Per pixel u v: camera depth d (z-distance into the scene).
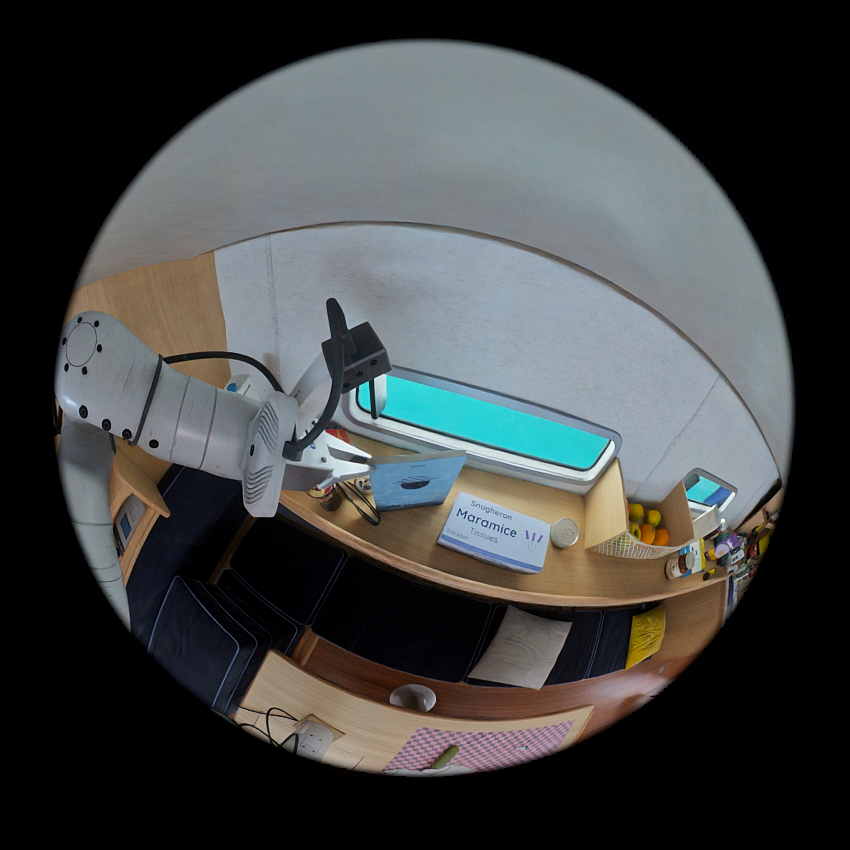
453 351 0.434
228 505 0.634
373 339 0.155
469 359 0.436
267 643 0.341
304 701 0.159
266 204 0.124
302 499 0.447
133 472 0.226
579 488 0.516
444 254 0.321
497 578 0.370
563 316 0.330
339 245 0.340
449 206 0.137
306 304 0.437
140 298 0.197
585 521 0.460
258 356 0.554
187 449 0.096
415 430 0.565
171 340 0.350
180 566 0.343
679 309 0.105
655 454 0.396
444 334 0.416
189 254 0.248
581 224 0.091
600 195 0.052
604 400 0.394
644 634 0.312
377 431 0.571
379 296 0.396
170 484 0.373
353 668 0.602
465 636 0.565
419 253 0.329
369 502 0.437
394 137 0.052
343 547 0.873
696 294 0.064
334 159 0.070
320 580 0.672
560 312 0.328
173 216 0.062
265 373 0.162
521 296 0.333
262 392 0.620
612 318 0.296
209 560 0.501
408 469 0.336
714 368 0.212
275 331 0.500
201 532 0.482
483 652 0.508
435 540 0.426
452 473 0.375
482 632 0.580
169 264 0.241
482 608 0.656
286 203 0.132
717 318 0.059
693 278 0.053
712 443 0.290
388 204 0.150
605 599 0.266
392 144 0.059
